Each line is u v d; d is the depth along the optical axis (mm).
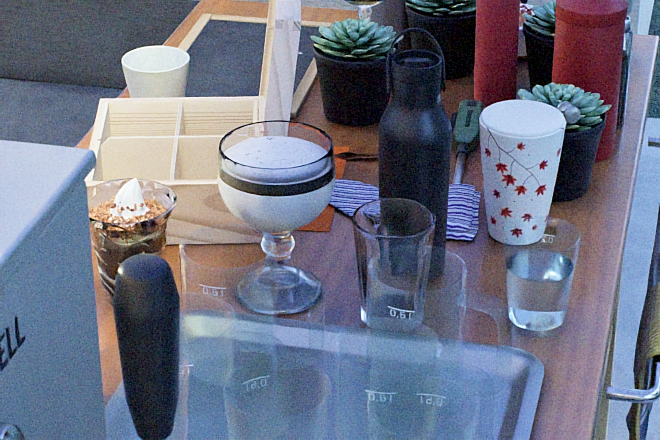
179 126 1842
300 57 2192
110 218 1611
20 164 933
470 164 1926
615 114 1919
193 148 1825
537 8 2077
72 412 970
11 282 860
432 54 1620
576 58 1870
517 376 1528
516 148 1687
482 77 2054
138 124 1921
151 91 1950
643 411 2051
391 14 2185
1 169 927
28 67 4503
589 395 1510
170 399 807
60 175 920
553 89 1824
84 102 4398
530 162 1695
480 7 2016
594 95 1850
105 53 4427
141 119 1918
